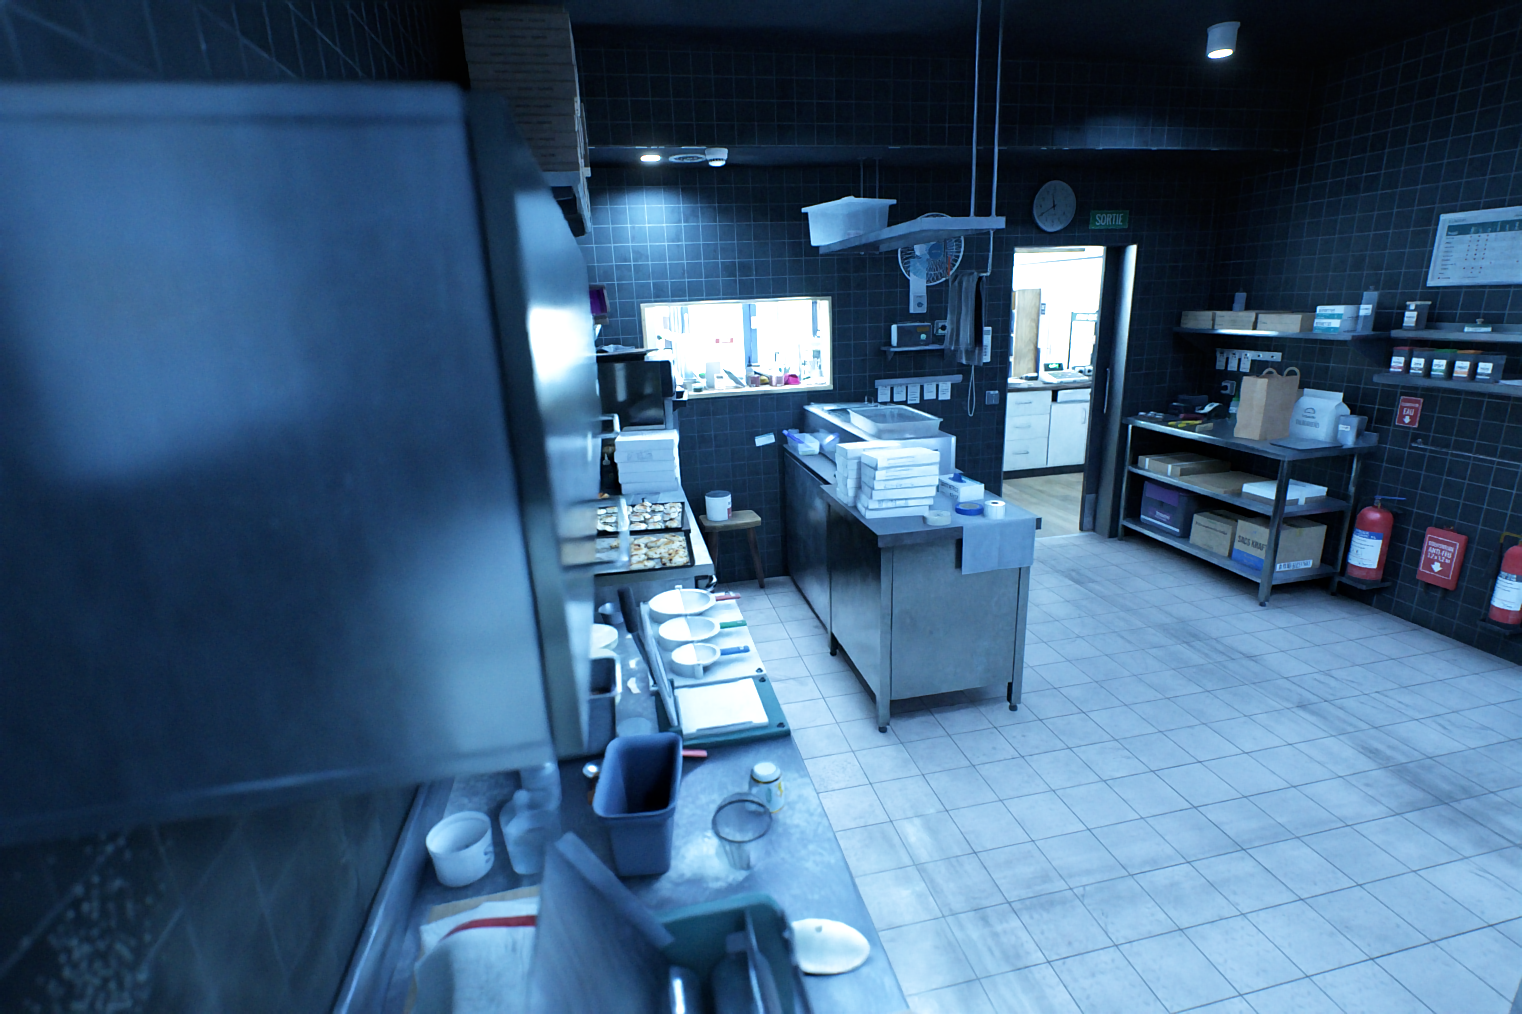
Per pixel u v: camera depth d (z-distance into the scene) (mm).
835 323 4423
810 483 3937
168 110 355
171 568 412
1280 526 3931
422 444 423
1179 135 3977
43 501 389
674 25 3113
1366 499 3887
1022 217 4490
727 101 3456
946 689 3050
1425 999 1816
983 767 2795
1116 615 4038
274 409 401
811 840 1216
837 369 4504
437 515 435
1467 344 3434
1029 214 4494
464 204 394
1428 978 1871
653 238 4073
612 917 687
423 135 381
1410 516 3766
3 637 403
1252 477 4521
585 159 2817
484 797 1355
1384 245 3761
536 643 472
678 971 729
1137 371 4954
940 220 2735
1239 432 4206
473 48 2107
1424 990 1840
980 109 3714
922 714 3165
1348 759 2746
